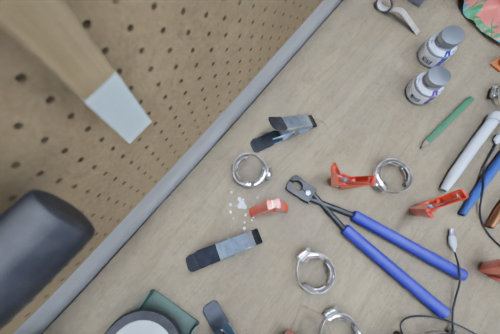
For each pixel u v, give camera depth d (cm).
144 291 58.0
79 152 26.5
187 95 35.8
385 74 71.7
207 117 45.4
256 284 58.7
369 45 73.6
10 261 18.9
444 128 67.7
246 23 36.5
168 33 25.9
